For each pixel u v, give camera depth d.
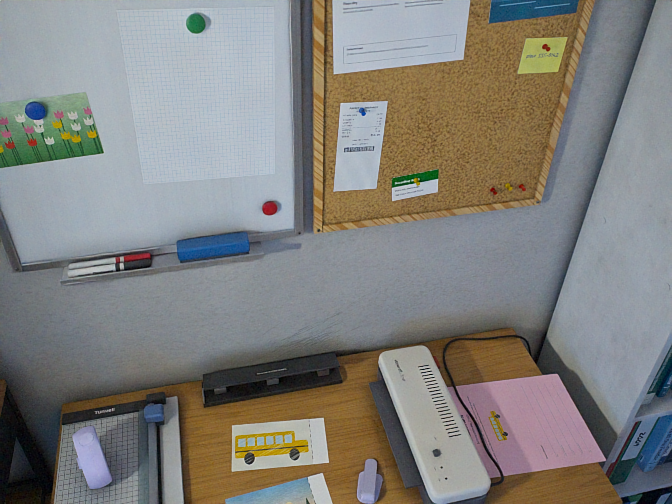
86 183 1.007
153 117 0.965
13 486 1.398
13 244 1.041
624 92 1.163
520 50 1.044
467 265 1.346
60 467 1.161
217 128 1.002
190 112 0.974
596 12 1.048
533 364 1.397
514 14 1.001
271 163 1.064
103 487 1.132
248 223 1.129
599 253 1.286
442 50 1.010
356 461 1.200
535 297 1.464
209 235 1.125
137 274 1.079
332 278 1.276
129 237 1.088
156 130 0.979
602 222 1.261
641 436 1.406
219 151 1.027
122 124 0.961
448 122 1.098
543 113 1.134
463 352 1.421
